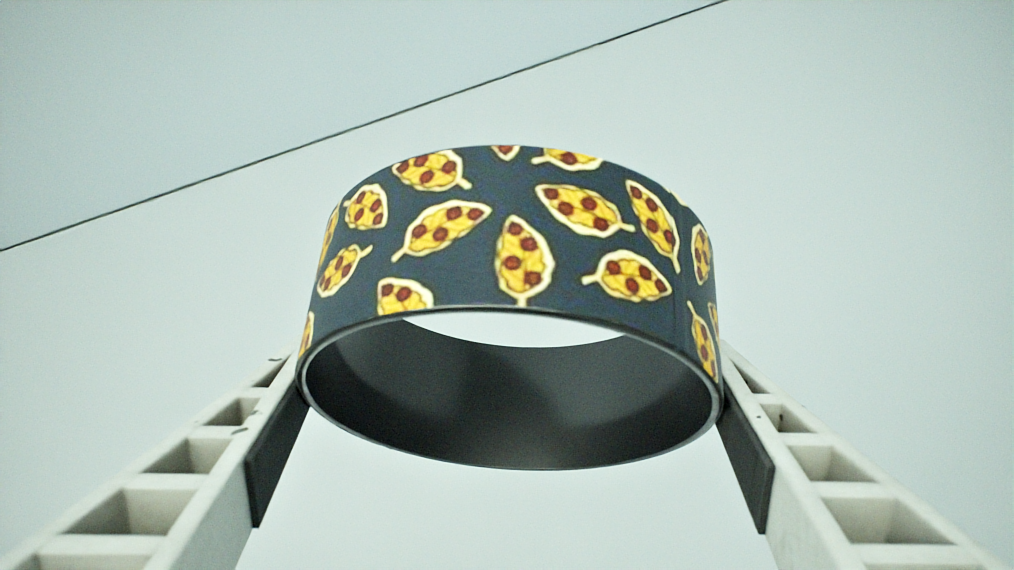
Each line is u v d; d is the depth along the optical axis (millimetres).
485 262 97
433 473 401
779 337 417
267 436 107
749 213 461
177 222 512
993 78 492
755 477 106
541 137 512
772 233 452
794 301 427
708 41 540
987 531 354
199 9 435
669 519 374
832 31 530
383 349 147
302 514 398
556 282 96
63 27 417
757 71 520
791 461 101
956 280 422
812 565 88
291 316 462
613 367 151
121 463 425
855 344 409
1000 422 379
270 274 481
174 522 95
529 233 99
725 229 457
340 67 495
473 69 533
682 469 386
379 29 483
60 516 87
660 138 499
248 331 460
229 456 100
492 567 373
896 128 481
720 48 535
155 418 437
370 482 402
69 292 492
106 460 427
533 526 380
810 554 89
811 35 531
